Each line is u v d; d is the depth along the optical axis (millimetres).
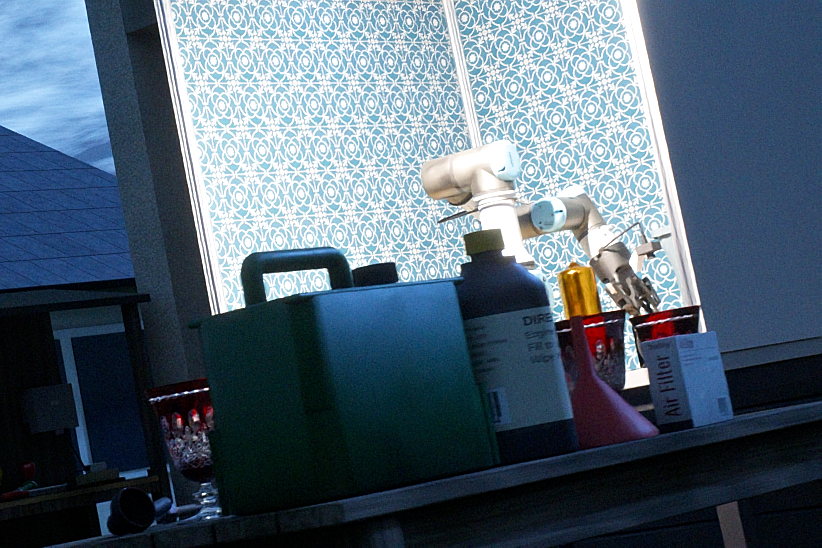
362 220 4678
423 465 2085
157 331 6192
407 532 2010
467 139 4992
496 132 4968
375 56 4830
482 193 3940
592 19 4777
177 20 4421
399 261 4733
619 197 4746
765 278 3700
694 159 3629
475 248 2259
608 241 4113
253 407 2061
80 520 6275
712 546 5163
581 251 4820
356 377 2047
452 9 5033
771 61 3871
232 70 4501
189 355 6132
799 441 2505
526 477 2119
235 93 4492
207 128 4412
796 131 3878
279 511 1997
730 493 2386
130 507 2244
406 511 2016
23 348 6289
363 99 4769
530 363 2231
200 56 4444
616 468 2253
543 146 4880
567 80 4828
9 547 6097
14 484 6158
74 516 6282
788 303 3733
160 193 6193
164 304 6168
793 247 3784
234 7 4547
